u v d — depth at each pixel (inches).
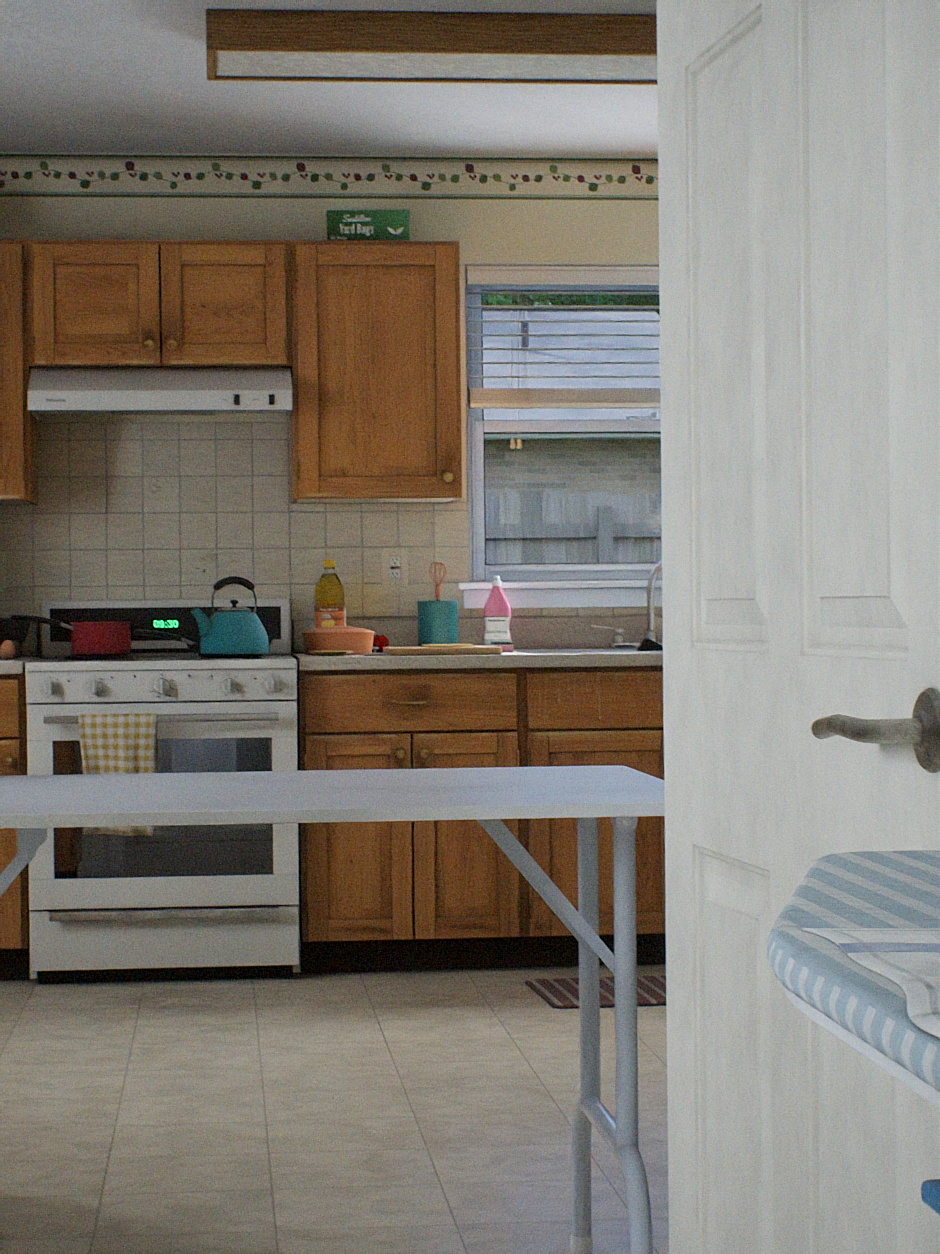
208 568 303.81
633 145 301.30
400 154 305.68
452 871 283.25
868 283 80.26
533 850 284.10
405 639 305.68
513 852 142.76
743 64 94.82
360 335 292.35
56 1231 167.78
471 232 307.04
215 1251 162.12
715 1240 99.95
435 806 132.55
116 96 269.47
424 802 135.35
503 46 233.11
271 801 137.16
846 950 47.38
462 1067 226.04
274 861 278.89
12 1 227.06
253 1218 170.80
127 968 277.77
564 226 308.16
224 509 303.96
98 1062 230.43
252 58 235.87
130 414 300.04
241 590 304.22
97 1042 241.11
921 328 75.33
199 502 303.66
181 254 290.24
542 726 284.13
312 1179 182.29
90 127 286.59
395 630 305.55
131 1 227.52
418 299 292.99
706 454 99.96
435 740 282.94
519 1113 205.26
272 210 304.65
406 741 282.62
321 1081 220.04
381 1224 168.77
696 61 101.01
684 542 103.29
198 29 238.76
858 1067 82.13
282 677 279.18
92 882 276.94
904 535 78.04
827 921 52.19
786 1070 89.91
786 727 89.44
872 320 79.92
